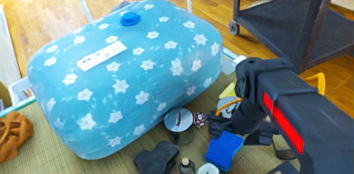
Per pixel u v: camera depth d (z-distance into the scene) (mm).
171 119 653
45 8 2634
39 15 2536
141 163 631
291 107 248
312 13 1033
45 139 766
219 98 783
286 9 1632
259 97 351
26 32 2321
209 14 2081
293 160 612
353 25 1426
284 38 1427
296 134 234
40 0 2811
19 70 1906
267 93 311
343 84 1377
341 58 1518
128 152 693
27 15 2583
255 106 429
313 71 1476
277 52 1377
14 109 878
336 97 1323
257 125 477
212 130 523
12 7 2795
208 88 819
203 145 675
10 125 791
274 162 616
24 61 1983
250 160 628
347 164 178
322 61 1293
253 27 1530
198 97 798
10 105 1380
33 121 826
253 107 434
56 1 2719
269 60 381
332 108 233
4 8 2808
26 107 878
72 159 702
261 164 617
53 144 748
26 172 693
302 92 274
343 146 174
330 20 1489
